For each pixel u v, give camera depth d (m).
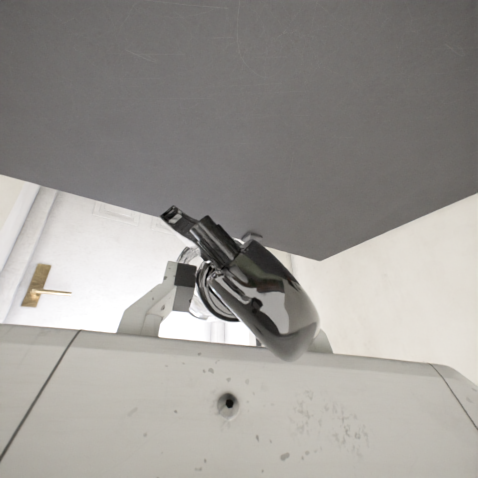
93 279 1.089
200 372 0.072
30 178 0.635
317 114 0.502
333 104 0.484
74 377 0.063
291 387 0.076
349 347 1.051
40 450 0.052
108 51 0.393
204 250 0.073
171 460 0.056
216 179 0.662
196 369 0.072
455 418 0.084
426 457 0.072
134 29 0.370
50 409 0.057
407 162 0.630
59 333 0.071
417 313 0.876
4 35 0.374
